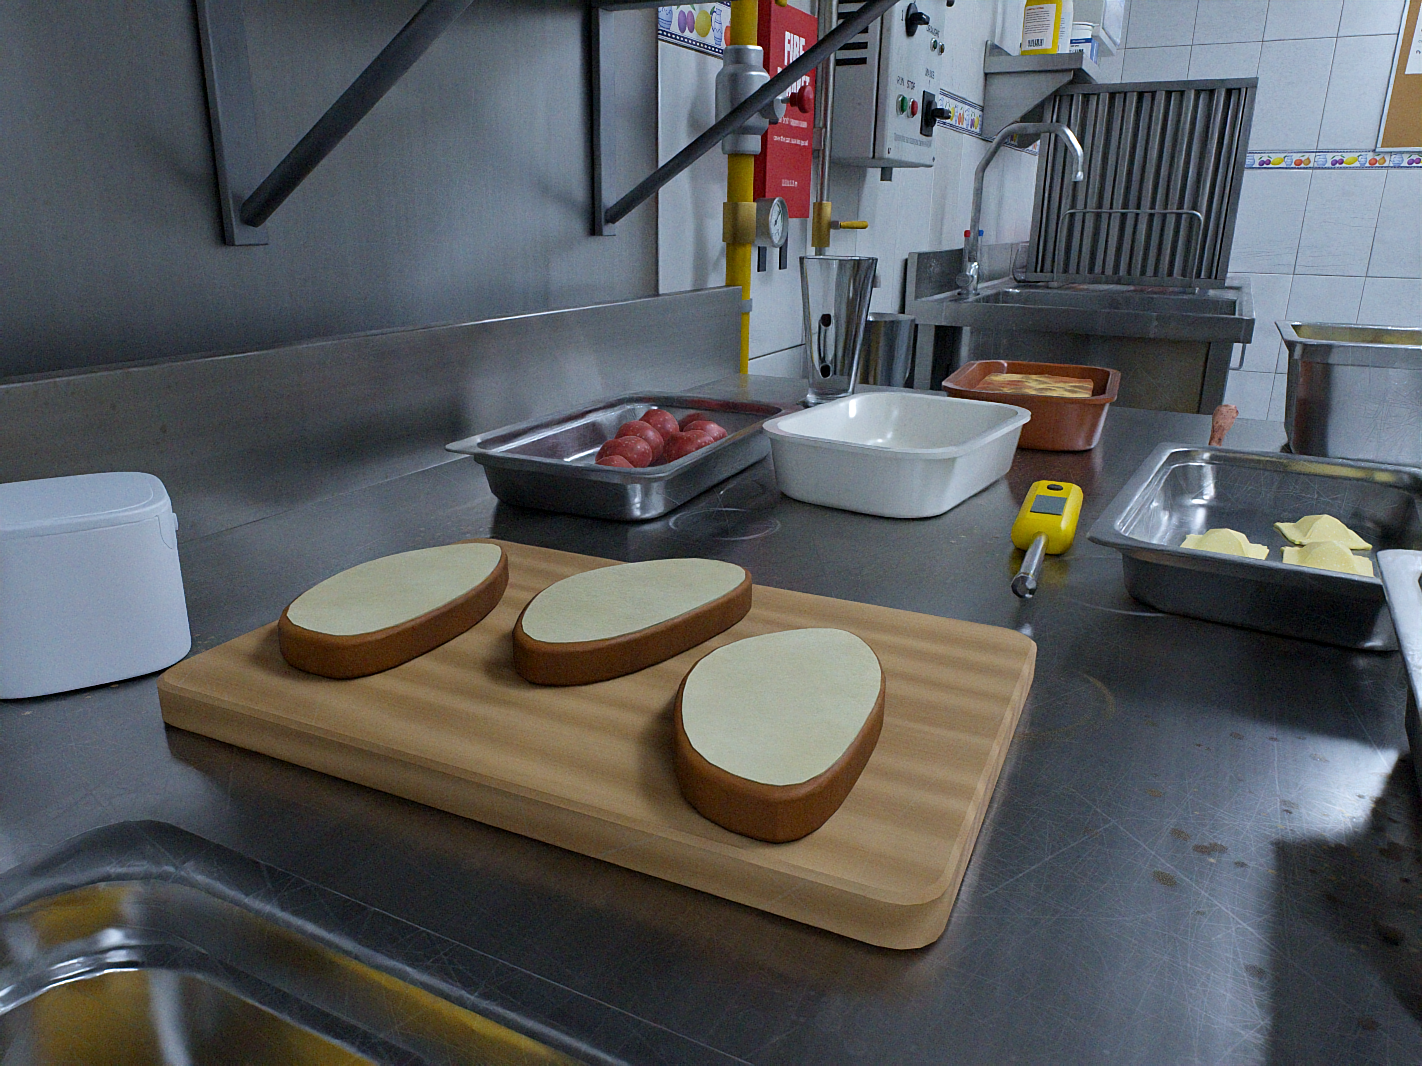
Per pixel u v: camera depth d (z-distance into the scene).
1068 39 2.603
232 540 0.591
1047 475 0.764
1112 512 0.529
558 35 1.017
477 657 0.399
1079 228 2.705
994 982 0.258
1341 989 0.257
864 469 0.641
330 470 0.676
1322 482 0.648
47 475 0.510
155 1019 0.196
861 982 0.257
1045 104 2.625
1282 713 0.401
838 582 0.537
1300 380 0.801
